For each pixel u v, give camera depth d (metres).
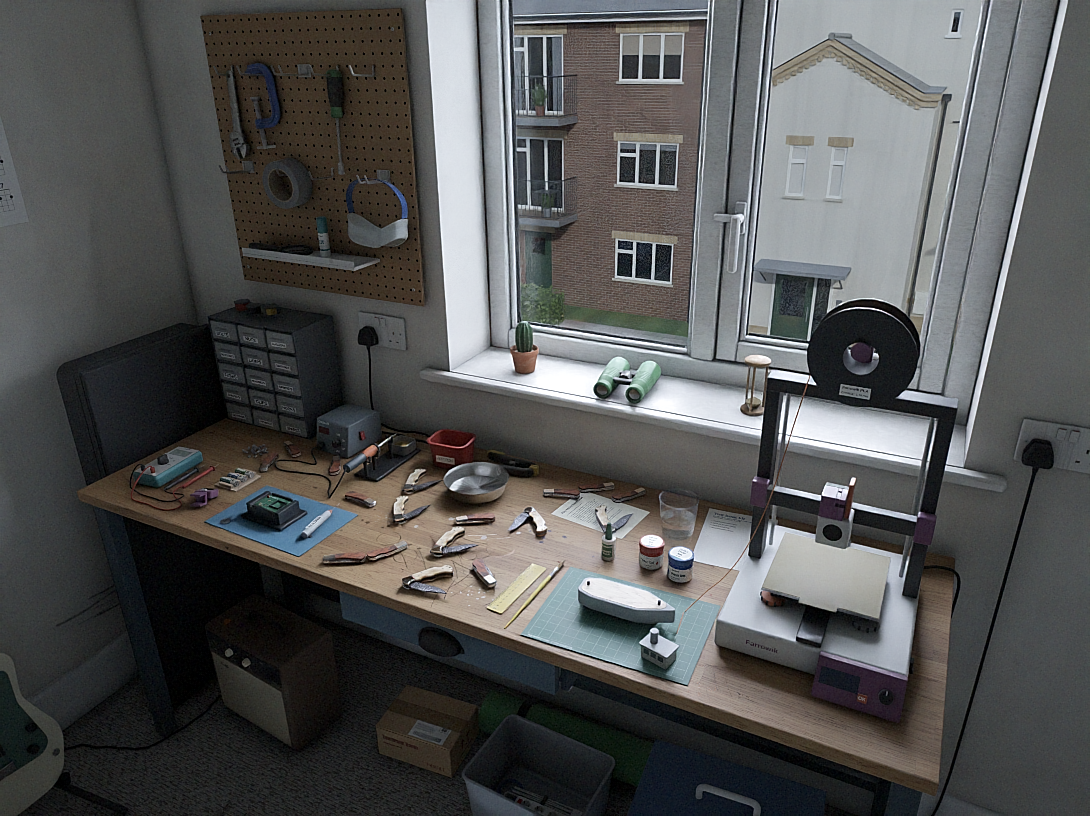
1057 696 1.633
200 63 2.039
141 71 2.109
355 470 1.958
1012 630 1.625
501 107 1.937
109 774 2.087
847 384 1.247
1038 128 1.322
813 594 1.349
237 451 2.057
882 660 1.251
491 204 2.042
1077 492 1.474
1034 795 1.737
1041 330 1.404
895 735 1.191
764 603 1.381
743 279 1.841
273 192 1.994
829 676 1.253
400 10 1.707
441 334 2.008
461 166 1.925
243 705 2.204
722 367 1.920
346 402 2.249
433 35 1.741
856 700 1.232
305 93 1.897
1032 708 1.666
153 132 2.171
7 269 1.895
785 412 1.419
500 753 2.031
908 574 1.377
